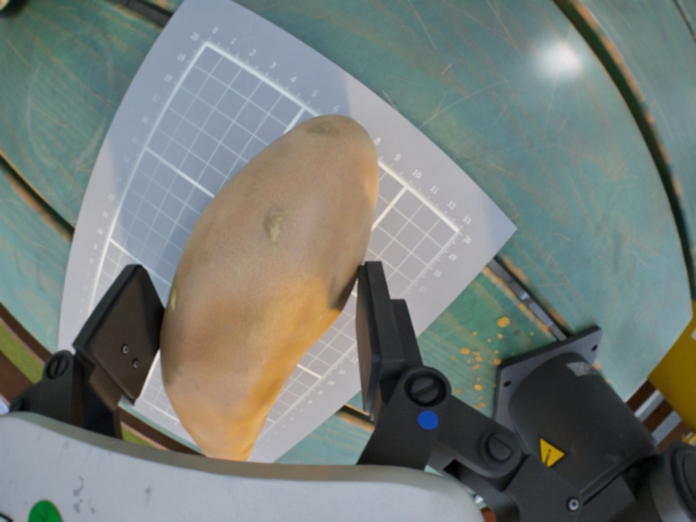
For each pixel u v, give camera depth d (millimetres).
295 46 92
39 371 1138
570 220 124
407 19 90
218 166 108
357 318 100
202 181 110
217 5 82
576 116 104
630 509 59
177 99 96
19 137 92
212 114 100
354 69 98
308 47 92
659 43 81
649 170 112
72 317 133
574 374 132
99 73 89
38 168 101
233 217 71
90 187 106
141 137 101
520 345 152
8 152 94
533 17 87
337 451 181
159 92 94
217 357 78
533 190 118
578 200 120
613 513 67
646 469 74
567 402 121
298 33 92
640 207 121
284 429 167
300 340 84
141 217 114
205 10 82
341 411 169
